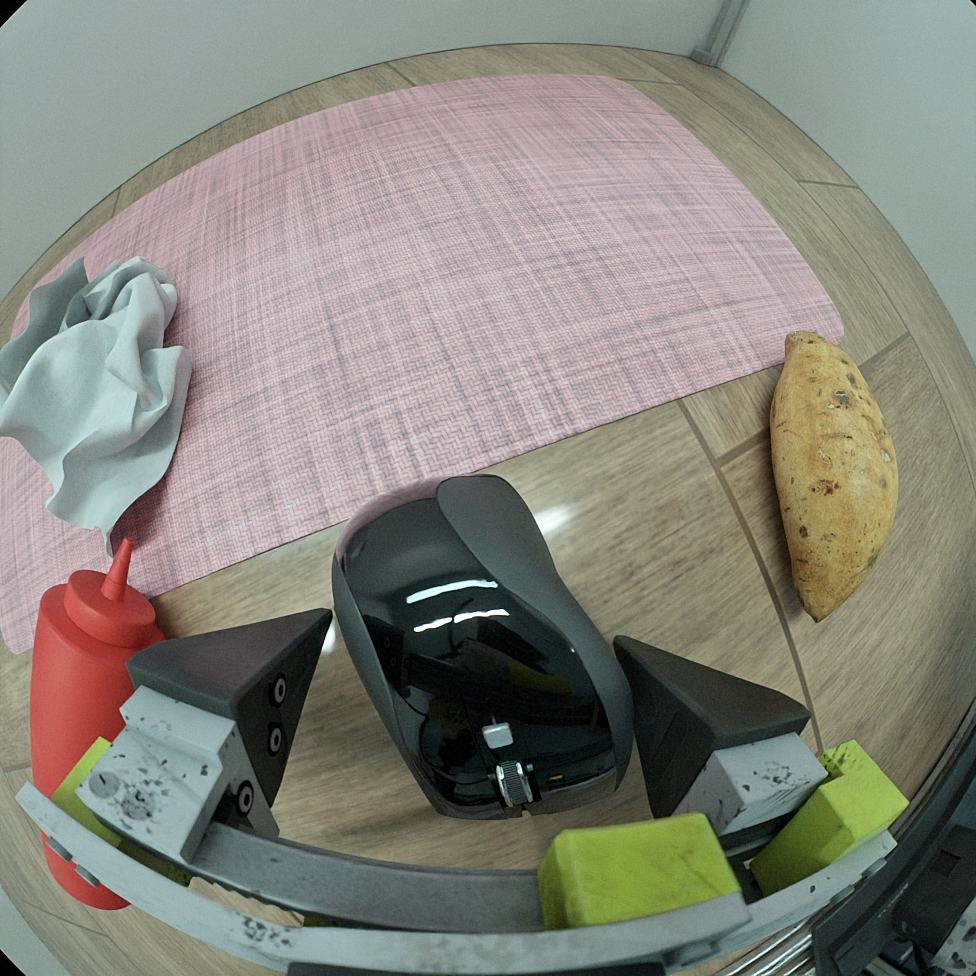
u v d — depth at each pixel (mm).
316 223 158
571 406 145
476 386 145
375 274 153
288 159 170
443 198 164
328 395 141
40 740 55
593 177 175
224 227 157
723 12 178
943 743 122
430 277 153
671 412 149
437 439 140
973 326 179
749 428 151
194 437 134
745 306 163
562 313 153
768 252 175
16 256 131
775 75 211
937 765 117
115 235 157
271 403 139
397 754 119
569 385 147
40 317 84
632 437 146
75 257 153
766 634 134
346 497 134
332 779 115
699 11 185
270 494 132
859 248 195
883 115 140
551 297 155
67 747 60
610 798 119
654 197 175
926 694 130
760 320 162
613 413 146
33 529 118
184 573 124
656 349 153
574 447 144
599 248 163
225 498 131
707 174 187
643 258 163
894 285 192
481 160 173
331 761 116
